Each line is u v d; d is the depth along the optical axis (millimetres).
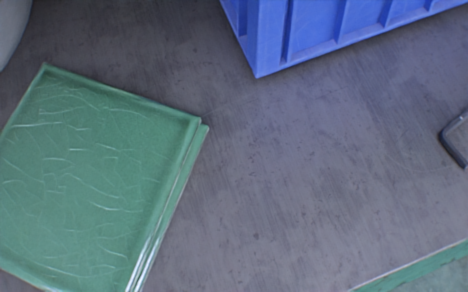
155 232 336
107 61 419
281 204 355
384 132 384
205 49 425
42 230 328
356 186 361
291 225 347
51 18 445
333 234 343
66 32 436
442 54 422
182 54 422
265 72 398
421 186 361
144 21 441
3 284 326
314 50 408
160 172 350
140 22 441
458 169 367
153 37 432
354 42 428
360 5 397
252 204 355
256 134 383
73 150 359
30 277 313
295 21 379
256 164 371
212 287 326
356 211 352
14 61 421
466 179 363
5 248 322
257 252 338
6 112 395
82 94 383
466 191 358
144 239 326
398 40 429
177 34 433
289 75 411
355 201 355
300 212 352
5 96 403
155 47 426
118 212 335
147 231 328
